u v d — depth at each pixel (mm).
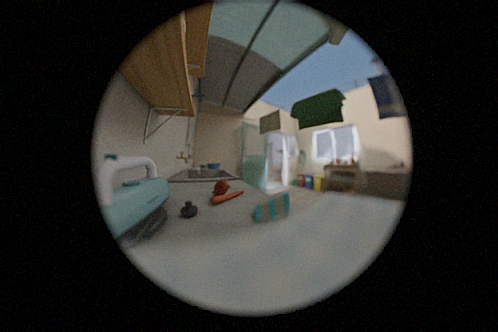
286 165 3277
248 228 172
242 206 277
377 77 278
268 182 3909
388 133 955
